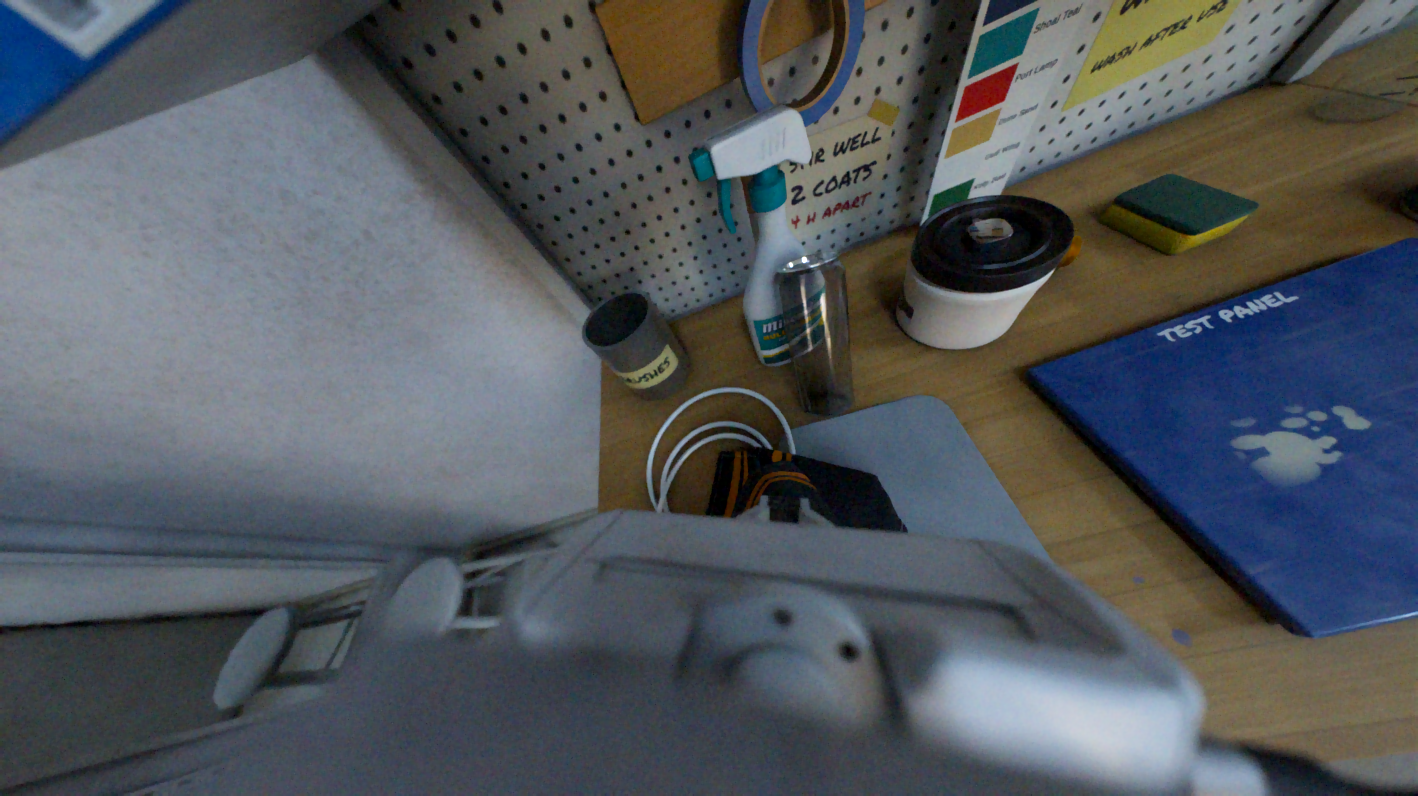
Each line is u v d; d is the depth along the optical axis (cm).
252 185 31.5
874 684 8.0
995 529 27.5
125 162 28.6
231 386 50.1
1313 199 33.2
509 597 136.6
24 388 43.7
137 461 59.4
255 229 34.4
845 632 7.9
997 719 6.7
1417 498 20.5
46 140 12.2
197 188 30.9
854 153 39.7
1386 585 19.3
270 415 56.7
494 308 48.1
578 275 45.8
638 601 9.9
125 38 9.1
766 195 25.5
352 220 35.5
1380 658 19.2
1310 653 20.0
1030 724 6.5
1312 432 23.5
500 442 79.0
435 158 30.2
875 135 38.5
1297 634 19.8
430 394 60.4
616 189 37.8
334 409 58.6
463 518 115.9
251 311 41.4
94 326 39.1
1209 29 36.4
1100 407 28.3
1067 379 30.2
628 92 29.8
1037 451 29.7
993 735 6.7
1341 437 22.9
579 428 81.0
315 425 61.0
